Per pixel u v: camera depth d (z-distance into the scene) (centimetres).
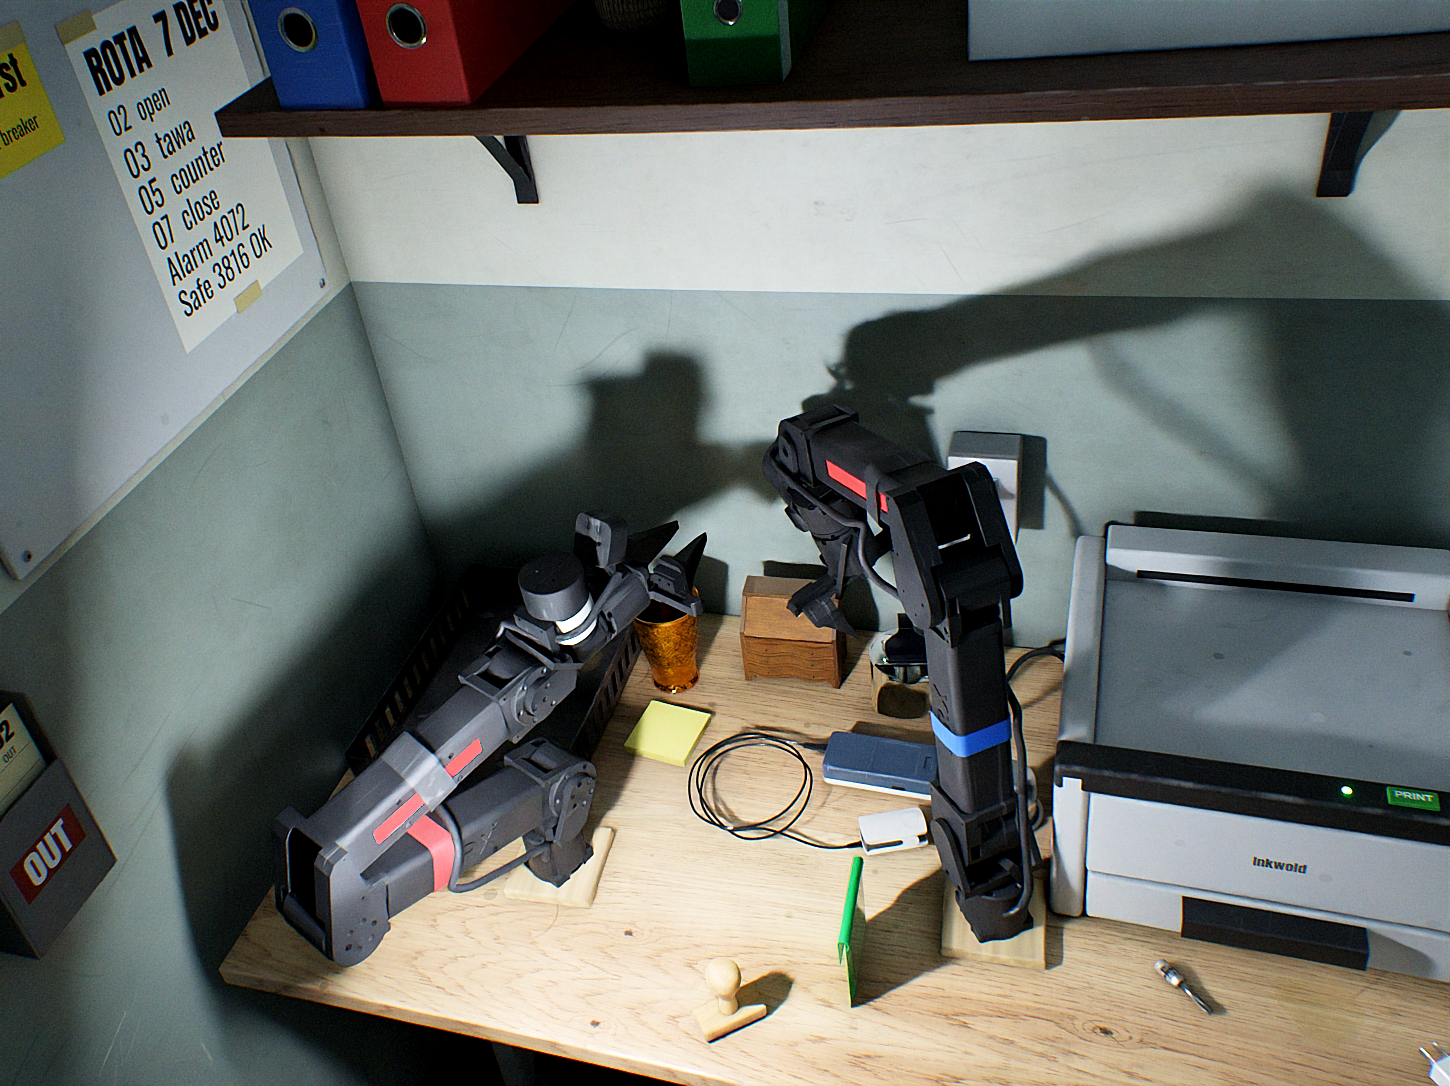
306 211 144.1
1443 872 108.9
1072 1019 118.4
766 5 95.3
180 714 132.8
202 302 128.9
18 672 112.9
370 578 164.6
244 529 140.1
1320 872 112.9
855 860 123.1
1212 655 127.5
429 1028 189.5
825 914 130.2
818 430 124.8
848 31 105.9
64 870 110.5
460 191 143.9
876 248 132.8
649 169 135.4
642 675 161.2
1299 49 88.8
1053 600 151.7
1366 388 126.4
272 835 113.5
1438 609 128.6
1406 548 130.3
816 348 141.7
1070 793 116.5
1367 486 132.1
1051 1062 115.5
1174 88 87.0
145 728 128.1
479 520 172.6
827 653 152.0
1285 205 118.8
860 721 150.2
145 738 128.3
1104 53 93.3
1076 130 120.4
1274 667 125.3
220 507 136.1
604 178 137.6
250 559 141.4
